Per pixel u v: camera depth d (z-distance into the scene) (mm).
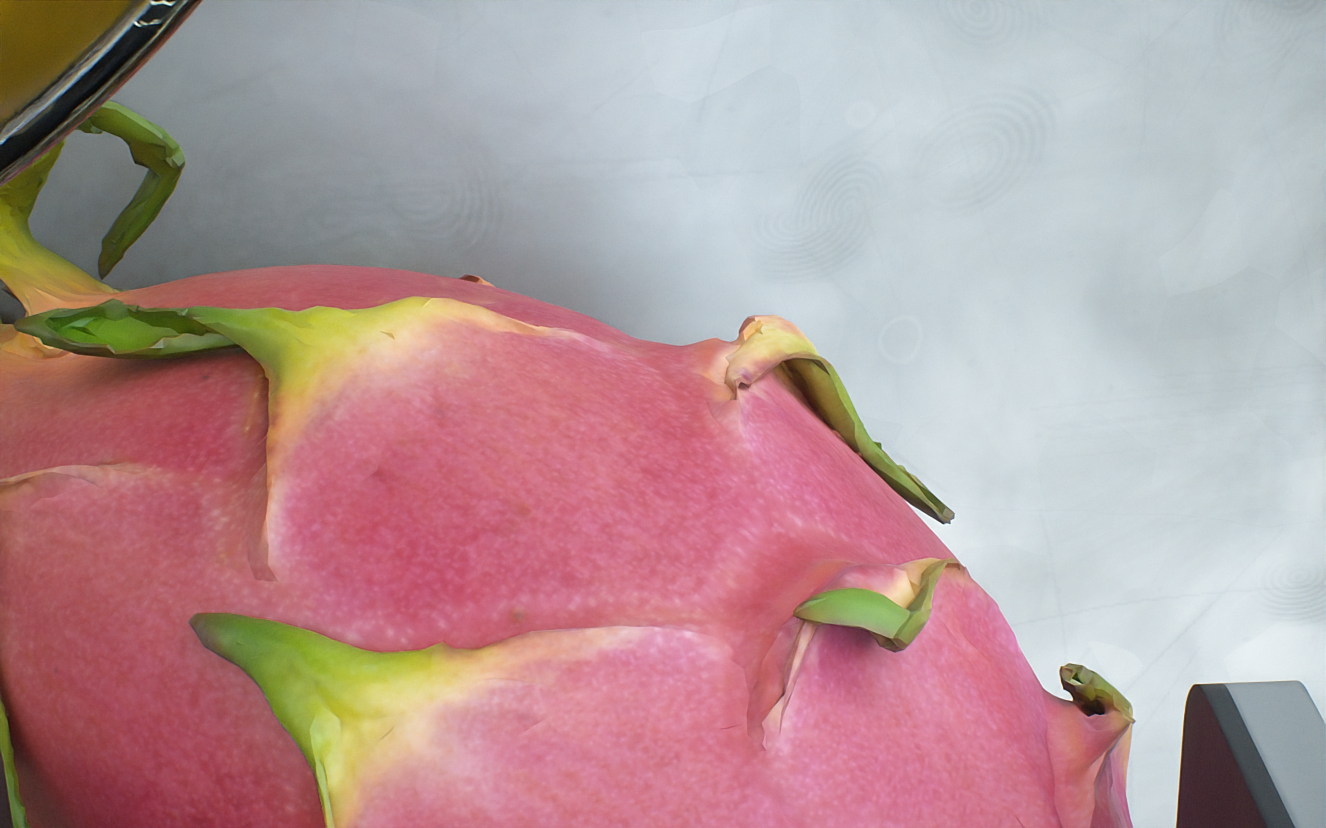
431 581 166
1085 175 231
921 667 168
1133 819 265
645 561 168
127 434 179
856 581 166
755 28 219
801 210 228
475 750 160
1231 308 240
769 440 180
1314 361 245
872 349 235
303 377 174
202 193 216
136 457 177
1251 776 152
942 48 223
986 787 165
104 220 216
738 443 177
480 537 167
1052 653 254
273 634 163
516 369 177
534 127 219
